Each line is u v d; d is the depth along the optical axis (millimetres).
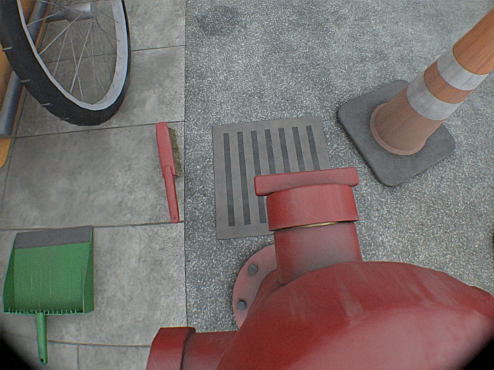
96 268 671
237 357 138
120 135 818
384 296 129
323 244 247
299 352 115
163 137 745
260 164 764
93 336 605
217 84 878
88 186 759
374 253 666
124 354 590
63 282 653
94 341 601
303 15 983
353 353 108
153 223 715
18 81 487
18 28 410
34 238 698
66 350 589
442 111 565
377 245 673
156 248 689
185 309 631
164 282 656
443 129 767
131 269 670
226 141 794
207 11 1006
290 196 268
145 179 762
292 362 113
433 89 541
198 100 857
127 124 832
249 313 302
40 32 592
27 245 688
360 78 869
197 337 248
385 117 713
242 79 882
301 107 835
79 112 582
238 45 938
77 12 624
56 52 961
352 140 779
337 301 134
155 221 717
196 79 888
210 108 844
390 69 880
